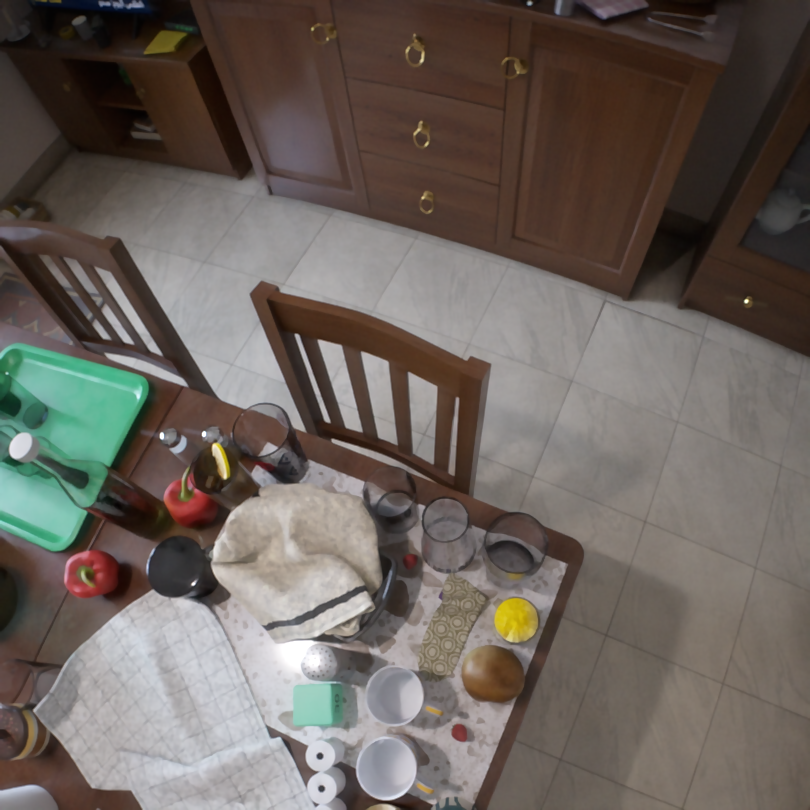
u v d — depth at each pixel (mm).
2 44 1571
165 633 764
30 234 811
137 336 1055
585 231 1564
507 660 688
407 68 1250
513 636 671
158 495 825
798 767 1406
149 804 703
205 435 754
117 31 1541
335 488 819
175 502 748
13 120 1800
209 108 1654
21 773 719
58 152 2056
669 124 1145
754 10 1095
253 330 1792
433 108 1346
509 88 1212
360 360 813
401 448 1018
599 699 1468
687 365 1726
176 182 2004
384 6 1098
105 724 733
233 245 1895
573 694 1473
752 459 1639
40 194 2039
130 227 1947
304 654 635
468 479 958
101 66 1714
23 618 779
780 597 1528
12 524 799
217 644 759
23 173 1959
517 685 684
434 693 742
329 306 721
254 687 747
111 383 876
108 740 727
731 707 1453
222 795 694
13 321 1843
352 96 1389
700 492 1613
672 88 1058
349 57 1266
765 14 1093
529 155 1388
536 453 1652
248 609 728
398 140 1493
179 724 716
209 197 1970
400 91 1326
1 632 774
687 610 1524
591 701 1467
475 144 1415
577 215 1519
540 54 1101
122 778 710
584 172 1369
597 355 1738
